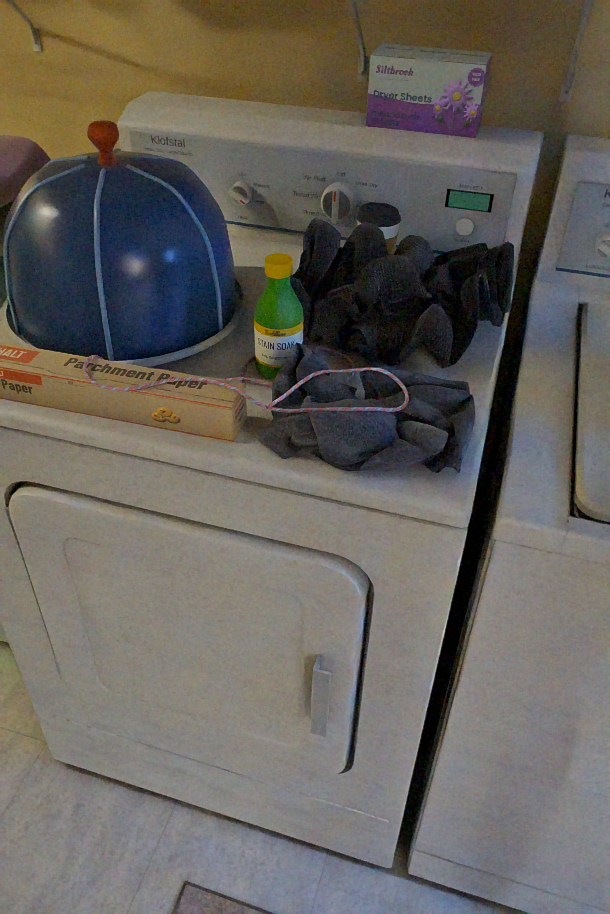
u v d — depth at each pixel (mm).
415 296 950
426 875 1305
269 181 1201
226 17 1317
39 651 1223
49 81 1487
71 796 1450
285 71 1342
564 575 780
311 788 1232
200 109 1218
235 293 1055
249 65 1354
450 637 1554
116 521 929
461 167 1103
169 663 1103
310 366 871
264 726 1133
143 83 1433
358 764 1140
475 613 862
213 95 1407
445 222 1156
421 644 919
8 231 914
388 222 1089
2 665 1675
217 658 1056
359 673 1026
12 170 1178
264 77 1359
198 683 1113
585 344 1005
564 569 775
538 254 1248
